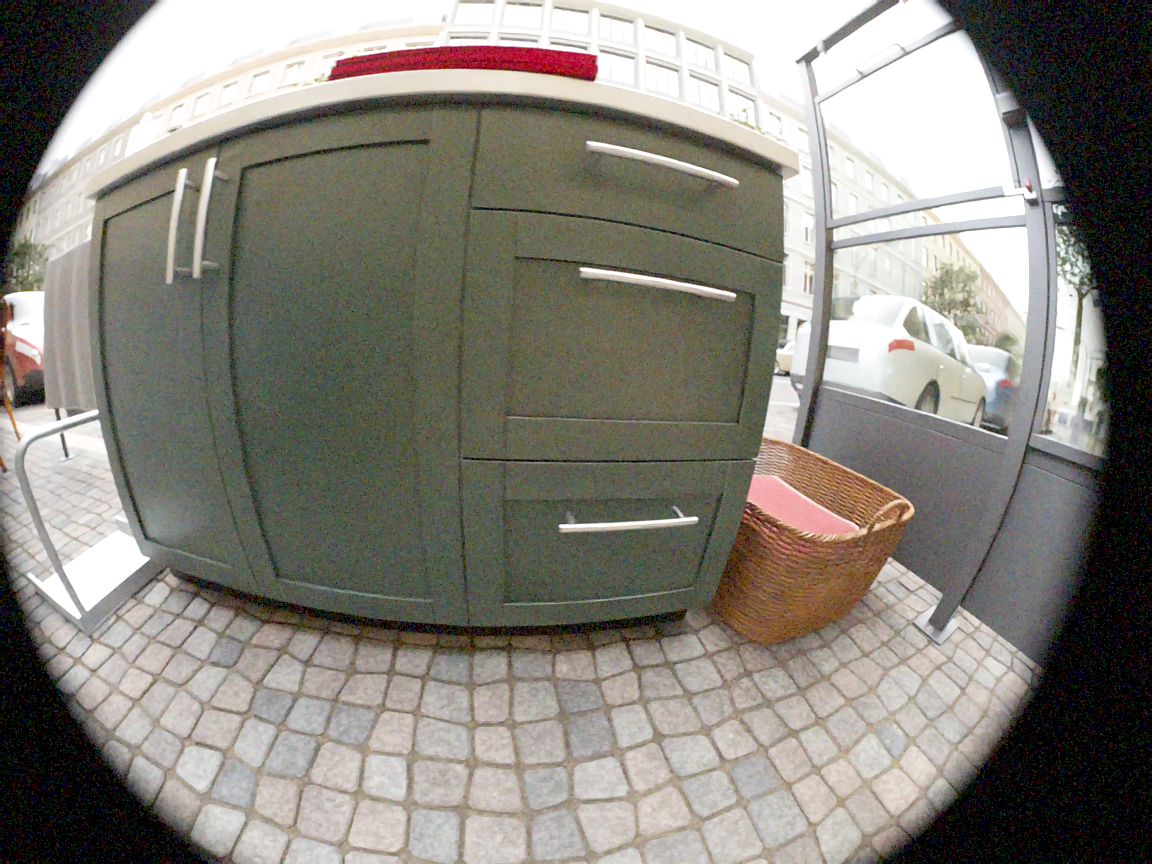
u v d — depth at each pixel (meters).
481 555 0.441
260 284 0.324
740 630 0.544
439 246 0.342
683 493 0.456
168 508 0.369
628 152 0.300
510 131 0.316
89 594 0.264
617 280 0.336
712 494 0.472
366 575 0.439
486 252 0.350
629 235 0.363
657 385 0.419
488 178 0.329
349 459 0.394
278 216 0.306
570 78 0.286
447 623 0.468
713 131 0.318
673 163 0.307
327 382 0.368
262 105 0.236
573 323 0.388
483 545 0.438
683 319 0.402
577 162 0.334
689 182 0.352
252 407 0.359
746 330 0.416
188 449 0.355
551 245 0.357
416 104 0.294
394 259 0.345
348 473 0.398
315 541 0.416
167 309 0.301
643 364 0.410
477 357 0.378
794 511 0.697
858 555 0.431
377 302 0.354
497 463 0.411
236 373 0.345
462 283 0.358
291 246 0.320
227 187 0.274
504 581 0.465
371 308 0.355
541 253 0.358
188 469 0.362
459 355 0.378
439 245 0.342
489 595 0.461
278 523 0.403
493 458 0.411
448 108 0.298
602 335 0.395
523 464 0.416
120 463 0.330
